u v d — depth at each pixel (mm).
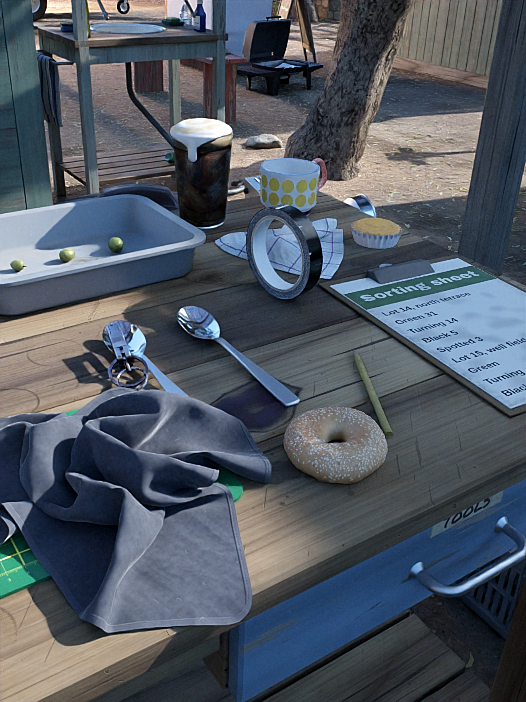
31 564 505
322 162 1162
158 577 501
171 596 487
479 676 1443
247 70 6209
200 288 904
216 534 538
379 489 591
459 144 5076
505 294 909
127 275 876
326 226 1051
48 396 689
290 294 868
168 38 3321
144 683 537
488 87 1726
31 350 760
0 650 449
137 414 608
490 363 761
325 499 578
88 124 3288
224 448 626
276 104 5989
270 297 889
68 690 435
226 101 5311
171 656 476
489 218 1819
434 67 7382
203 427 632
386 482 599
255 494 580
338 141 4191
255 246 895
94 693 450
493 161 1766
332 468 583
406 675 1161
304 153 4304
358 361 751
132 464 540
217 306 863
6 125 3096
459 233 3569
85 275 842
